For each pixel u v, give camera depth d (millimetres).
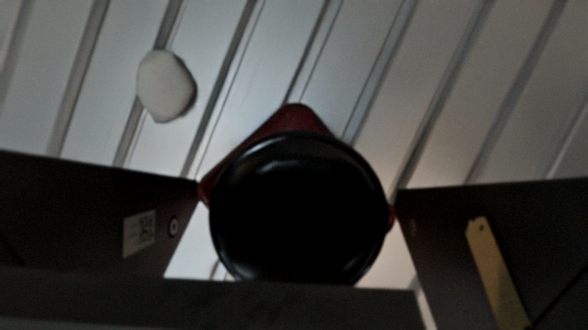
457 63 204
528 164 202
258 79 193
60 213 54
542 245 51
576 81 194
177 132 197
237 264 107
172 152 199
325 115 196
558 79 194
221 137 198
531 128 199
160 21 187
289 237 106
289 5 187
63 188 55
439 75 193
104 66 191
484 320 65
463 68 193
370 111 196
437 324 87
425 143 201
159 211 94
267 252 107
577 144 200
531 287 53
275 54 191
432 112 209
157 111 183
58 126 199
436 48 191
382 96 195
